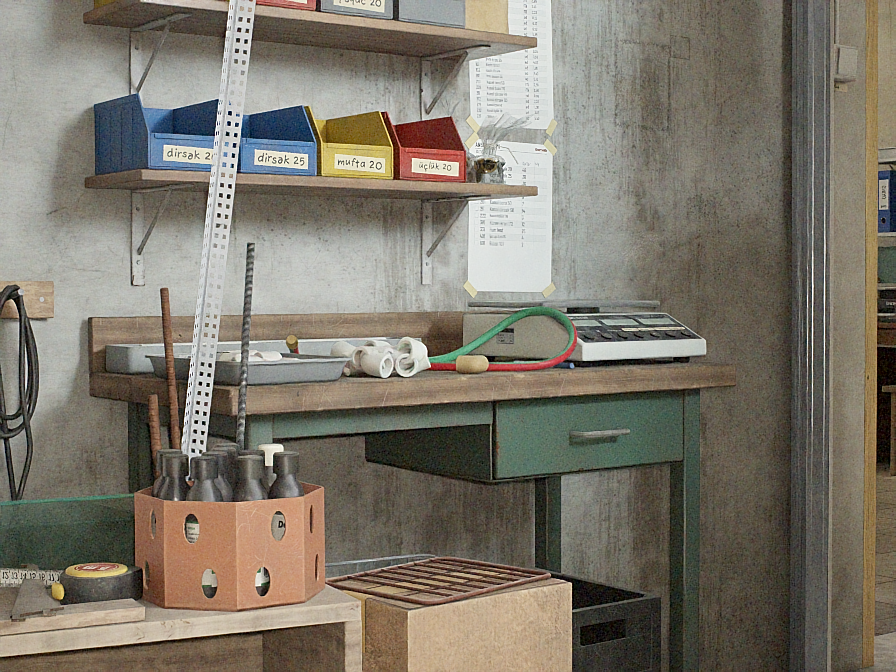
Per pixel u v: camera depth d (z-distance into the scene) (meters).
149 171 2.323
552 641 1.728
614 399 2.566
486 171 2.750
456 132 2.691
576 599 2.864
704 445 3.357
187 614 1.437
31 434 2.376
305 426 2.219
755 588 3.466
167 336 2.104
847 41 3.606
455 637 1.638
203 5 2.369
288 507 1.475
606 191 3.169
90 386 2.494
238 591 1.448
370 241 2.829
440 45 2.739
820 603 3.481
